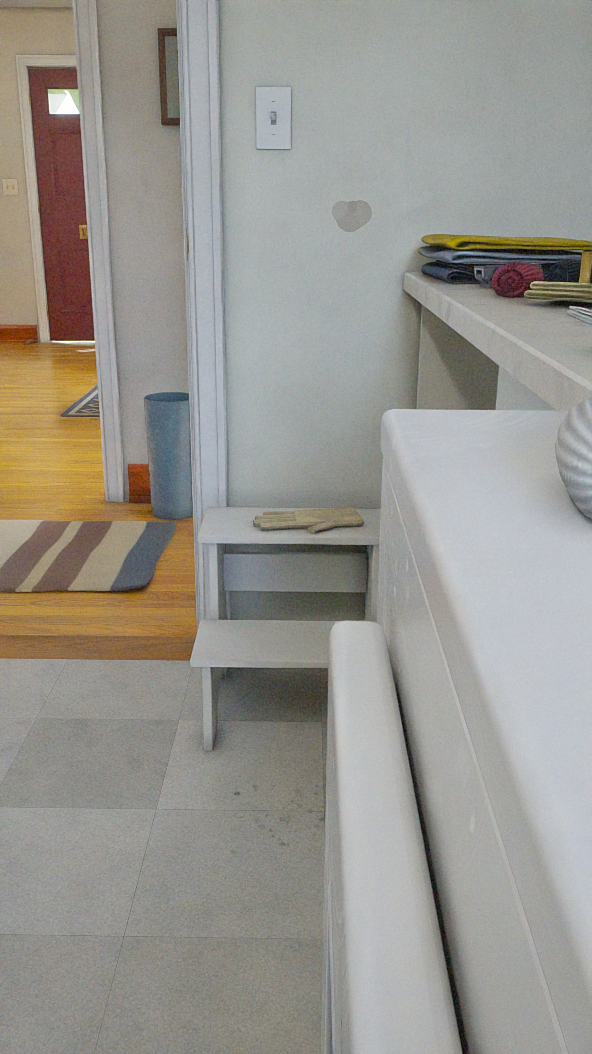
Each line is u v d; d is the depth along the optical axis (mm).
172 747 1828
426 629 375
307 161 1814
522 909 211
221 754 1806
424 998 273
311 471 2027
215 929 1365
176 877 1471
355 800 366
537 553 335
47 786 1702
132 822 1603
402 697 462
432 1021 265
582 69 1753
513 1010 216
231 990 1258
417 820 358
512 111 1779
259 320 1919
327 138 1800
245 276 1889
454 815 301
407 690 440
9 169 7028
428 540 362
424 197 1834
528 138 1795
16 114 6898
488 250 1741
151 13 2855
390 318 1914
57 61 6763
